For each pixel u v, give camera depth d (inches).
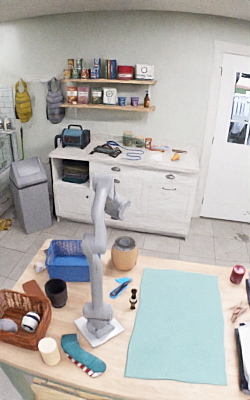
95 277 35.62
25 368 35.29
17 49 117.18
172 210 114.97
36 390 53.65
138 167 108.92
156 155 113.03
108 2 84.93
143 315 45.19
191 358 37.46
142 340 40.70
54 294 43.39
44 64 118.59
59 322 43.41
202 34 98.23
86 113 126.22
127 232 126.46
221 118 113.25
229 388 32.32
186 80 109.17
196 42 100.46
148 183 111.25
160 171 107.61
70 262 56.57
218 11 84.53
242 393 31.24
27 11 93.07
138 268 55.95
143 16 99.81
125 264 53.33
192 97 112.04
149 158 111.31
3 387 59.73
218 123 114.62
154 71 110.39
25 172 112.11
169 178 106.96
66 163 121.48
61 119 128.99
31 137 138.66
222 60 102.07
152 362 37.10
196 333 41.63
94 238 32.75
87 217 126.30
